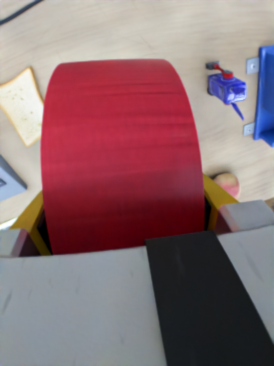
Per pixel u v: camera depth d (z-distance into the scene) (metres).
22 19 0.224
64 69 0.074
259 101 0.394
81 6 0.234
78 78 0.069
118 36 0.276
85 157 0.059
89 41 0.272
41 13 0.227
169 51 0.307
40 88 0.302
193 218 0.064
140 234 0.063
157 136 0.062
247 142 0.483
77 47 0.274
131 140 0.061
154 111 0.064
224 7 0.266
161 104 0.066
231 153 0.497
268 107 0.384
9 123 0.326
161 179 0.061
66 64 0.079
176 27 0.281
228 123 0.432
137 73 0.073
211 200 0.063
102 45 0.280
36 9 0.221
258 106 0.404
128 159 0.060
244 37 0.306
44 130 0.059
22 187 0.406
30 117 0.316
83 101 0.063
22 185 0.405
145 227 0.062
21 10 0.211
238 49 0.321
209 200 0.065
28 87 0.283
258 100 0.395
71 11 0.236
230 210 0.053
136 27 0.272
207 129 0.432
